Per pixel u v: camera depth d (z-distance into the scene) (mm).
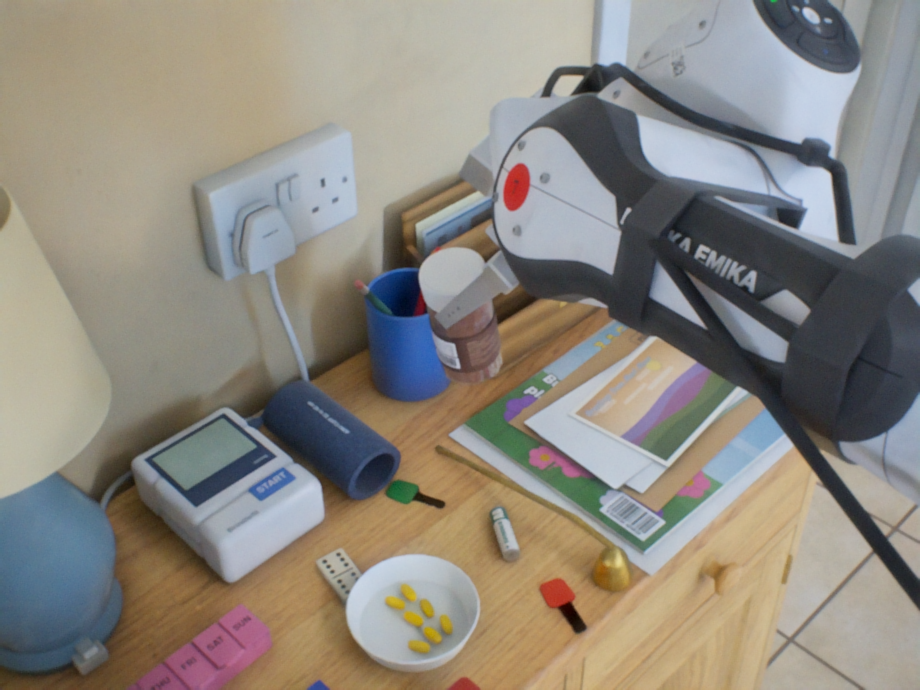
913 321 370
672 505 921
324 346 1086
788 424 383
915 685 1711
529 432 989
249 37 859
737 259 418
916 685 1711
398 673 807
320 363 1094
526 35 1092
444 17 1000
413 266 1068
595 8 1148
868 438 383
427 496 940
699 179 516
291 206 935
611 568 852
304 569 883
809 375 380
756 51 537
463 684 764
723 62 551
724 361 421
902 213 2156
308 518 899
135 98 812
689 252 438
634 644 971
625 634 944
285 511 874
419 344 991
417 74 1008
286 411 963
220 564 856
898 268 383
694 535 903
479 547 898
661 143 513
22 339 636
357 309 1097
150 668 814
